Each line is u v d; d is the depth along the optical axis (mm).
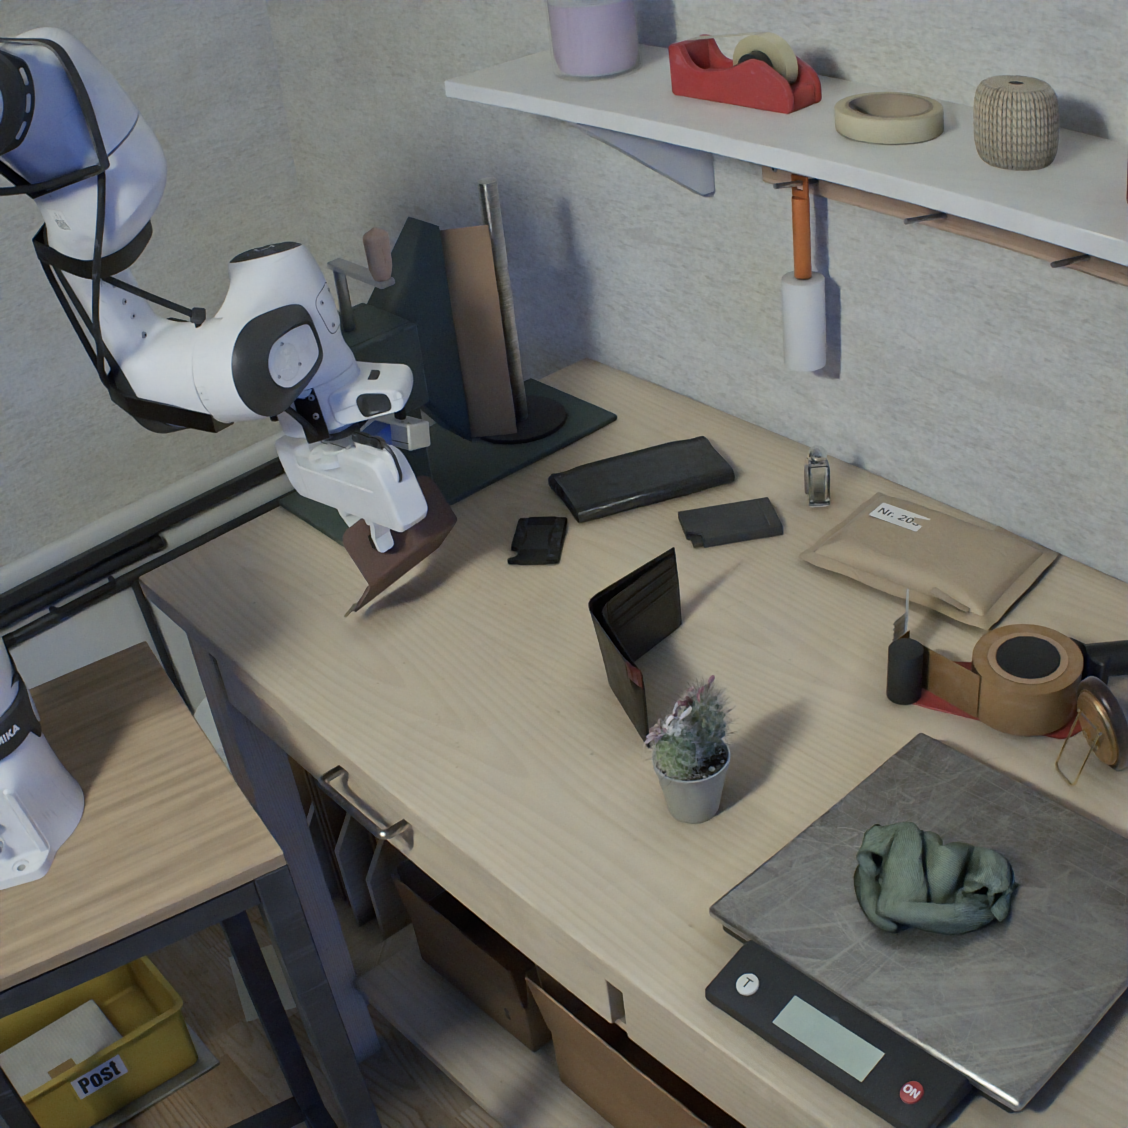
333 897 2302
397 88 2040
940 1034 921
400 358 1568
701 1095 1745
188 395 1209
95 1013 2098
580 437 1758
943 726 1243
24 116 938
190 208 2279
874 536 1459
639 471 1639
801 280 1514
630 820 1192
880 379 1564
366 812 1425
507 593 1496
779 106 1301
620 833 1180
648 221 1749
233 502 2495
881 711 1272
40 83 960
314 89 2222
